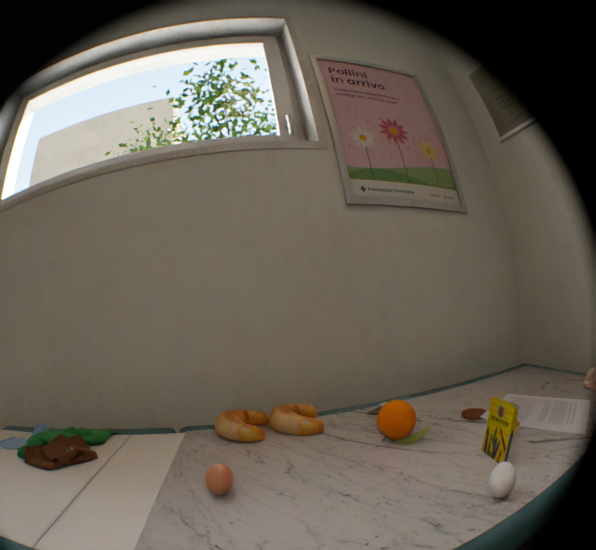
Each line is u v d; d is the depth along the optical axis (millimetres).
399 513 320
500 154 825
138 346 852
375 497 372
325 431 663
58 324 829
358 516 336
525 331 914
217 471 433
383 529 296
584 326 581
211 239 857
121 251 838
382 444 544
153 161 828
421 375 920
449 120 903
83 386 842
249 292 870
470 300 927
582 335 593
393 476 418
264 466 526
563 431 338
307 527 331
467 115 911
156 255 847
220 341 869
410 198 893
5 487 368
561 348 707
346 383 901
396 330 907
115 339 846
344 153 871
